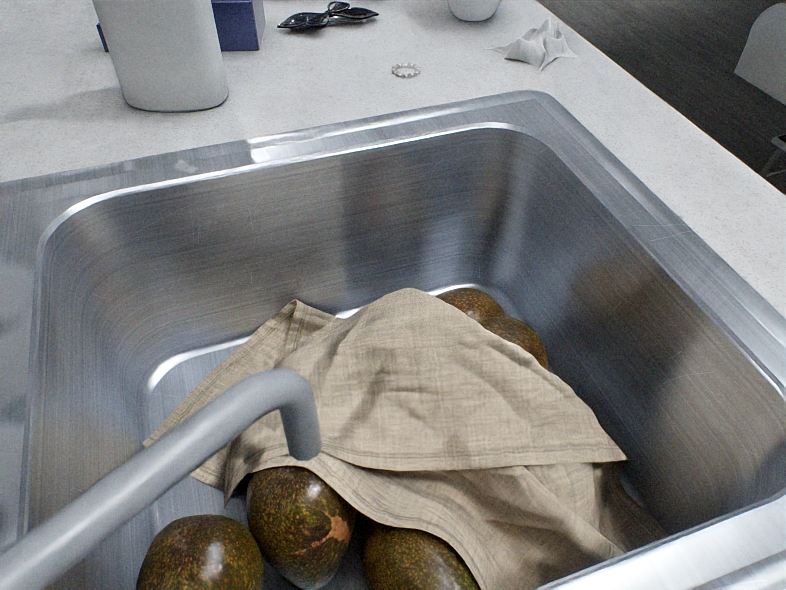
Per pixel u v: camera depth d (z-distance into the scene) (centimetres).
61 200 42.4
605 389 47.0
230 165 45.4
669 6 290.7
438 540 36.4
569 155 46.6
